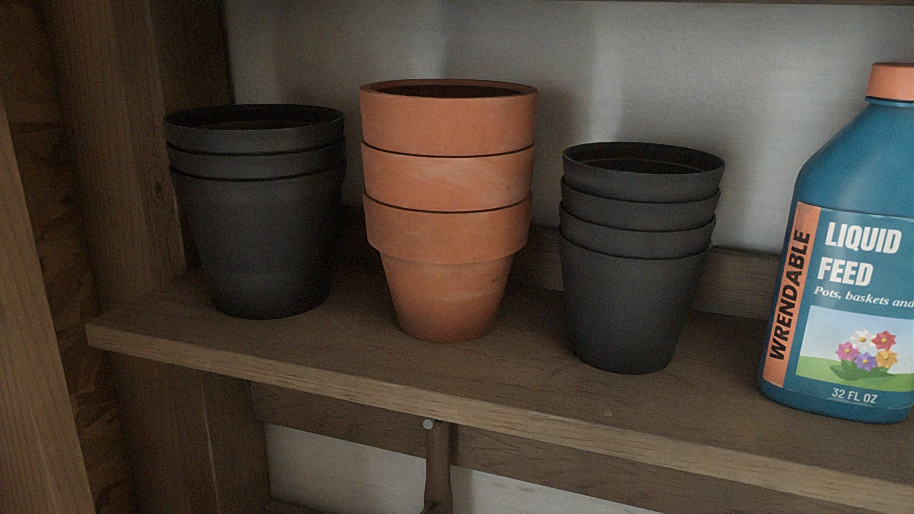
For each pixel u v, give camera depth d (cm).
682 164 45.6
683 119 51.2
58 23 62.1
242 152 44.6
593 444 39.1
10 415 57.6
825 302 37.5
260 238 47.3
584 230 40.8
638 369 43.7
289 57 60.0
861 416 38.9
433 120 39.8
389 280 47.6
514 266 57.1
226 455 68.9
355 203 62.8
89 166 66.7
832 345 38.0
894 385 37.8
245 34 60.6
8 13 59.4
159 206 57.9
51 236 66.4
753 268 50.9
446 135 40.1
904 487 34.2
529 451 62.5
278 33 59.5
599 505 65.4
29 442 58.0
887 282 36.0
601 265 40.7
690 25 48.9
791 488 36.1
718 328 50.6
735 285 51.7
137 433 78.0
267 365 45.2
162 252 59.6
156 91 54.0
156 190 57.4
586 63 52.1
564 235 43.4
